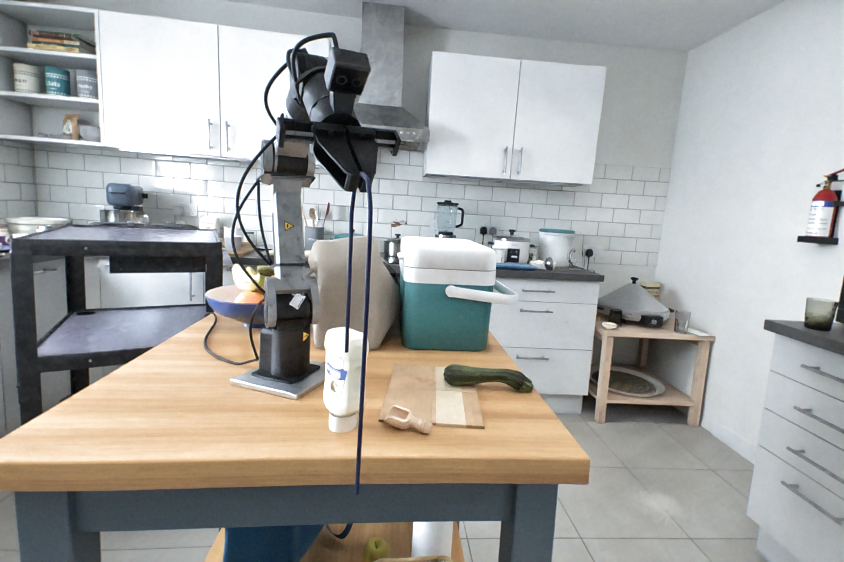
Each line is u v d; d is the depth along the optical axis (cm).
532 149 266.3
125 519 60.1
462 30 283.8
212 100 244.7
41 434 59.3
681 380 289.1
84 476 54.2
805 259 210.1
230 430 62.4
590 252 309.1
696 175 284.6
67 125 258.6
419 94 286.6
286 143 75.4
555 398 270.6
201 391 74.1
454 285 99.3
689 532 177.9
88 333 168.8
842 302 153.7
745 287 242.7
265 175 79.8
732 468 226.6
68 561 58.6
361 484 62.9
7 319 189.2
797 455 144.3
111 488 54.7
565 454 61.5
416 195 294.7
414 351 99.9
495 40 286.9
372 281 99.3
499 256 260.6
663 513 187.8
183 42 239.5
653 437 251.6
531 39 289.1
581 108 265.8
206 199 281.9
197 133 246.3
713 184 269.8
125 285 229.8
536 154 266.9
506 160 261.2
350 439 61.5
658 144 307.6
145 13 265.1
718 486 210.3
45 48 242.0
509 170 266.6
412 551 119.9
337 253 99.1
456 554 125.5
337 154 48.1
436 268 98.2
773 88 232.8
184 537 158.6
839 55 199.6
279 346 77.4
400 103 262.7
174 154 252.2
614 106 300.8
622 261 316.3
